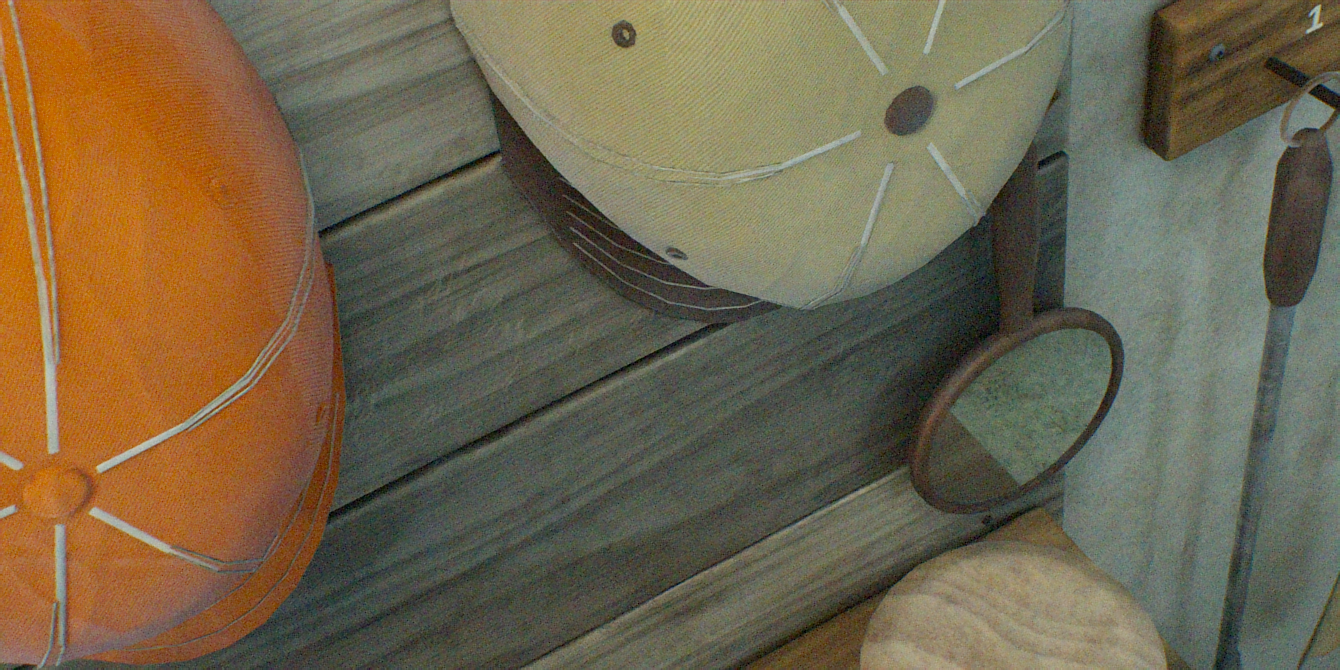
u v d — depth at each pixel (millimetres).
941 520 766
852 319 639
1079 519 869
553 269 547
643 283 555
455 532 606
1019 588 570
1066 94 616
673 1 375
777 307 591
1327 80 692
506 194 517
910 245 449
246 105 386
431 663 647
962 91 419
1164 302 777
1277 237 695
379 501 576
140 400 356
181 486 374
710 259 432
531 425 589
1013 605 566
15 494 355
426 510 591
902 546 764
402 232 507
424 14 461
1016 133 443
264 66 447
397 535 591
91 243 339
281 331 379
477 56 455
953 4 398
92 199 338
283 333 379
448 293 531
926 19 396
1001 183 455
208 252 356
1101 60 646
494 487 600
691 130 397
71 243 336
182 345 356
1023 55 423
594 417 602
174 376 358
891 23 391
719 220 417
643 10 380
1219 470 911
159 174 349
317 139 470
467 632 646
